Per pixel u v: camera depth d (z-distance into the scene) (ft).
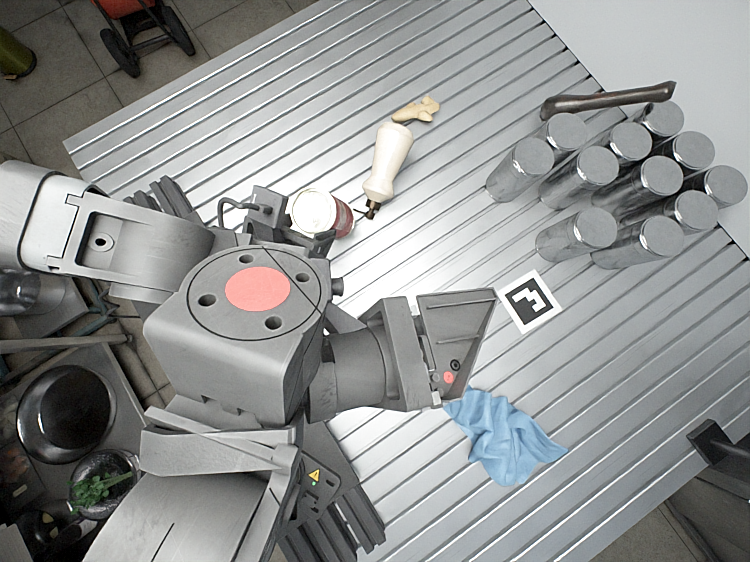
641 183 1.577
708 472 3.095
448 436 1.706
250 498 0.395
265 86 2.051
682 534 4.337
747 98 1.504
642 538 4.327
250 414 0.439
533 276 1.842
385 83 2.030
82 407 3.951
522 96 2.057
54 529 3.613
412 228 1.883
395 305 0.587
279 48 2.066
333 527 1.517
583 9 1.878
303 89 2.021
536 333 1.792
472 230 1.883
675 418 1.726
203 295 0.357
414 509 1.651
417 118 1.949
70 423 3.922
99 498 3.545
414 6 2.119
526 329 1.795
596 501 1.661
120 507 0.346
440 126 2.029
